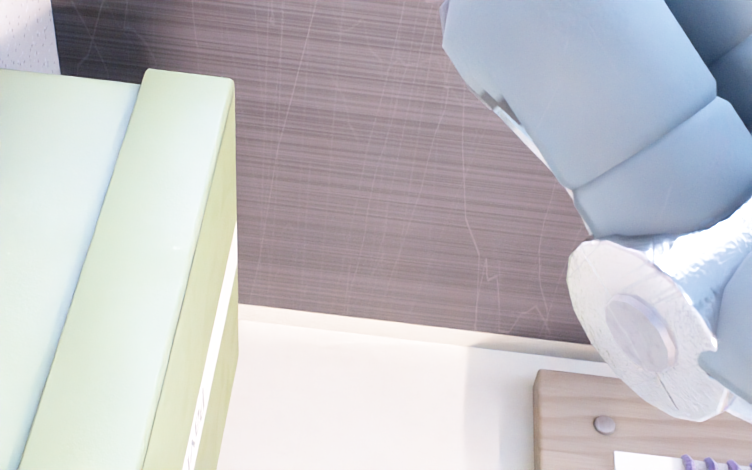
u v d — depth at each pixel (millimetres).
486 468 525
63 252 318
